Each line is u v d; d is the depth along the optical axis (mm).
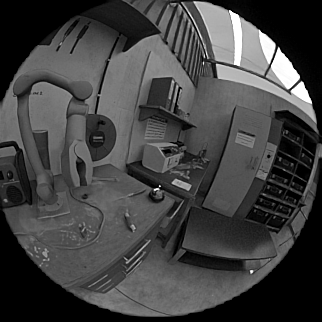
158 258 828
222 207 1541
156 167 982
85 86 249
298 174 924
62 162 240
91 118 465
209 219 985
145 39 610
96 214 348
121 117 798
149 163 1019
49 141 400
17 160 169
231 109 1677
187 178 927
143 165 1043
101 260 188
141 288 465
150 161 1009
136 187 603
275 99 1100
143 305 272
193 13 788
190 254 782
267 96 1195
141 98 868
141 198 519
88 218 317
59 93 359
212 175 2057
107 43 408
